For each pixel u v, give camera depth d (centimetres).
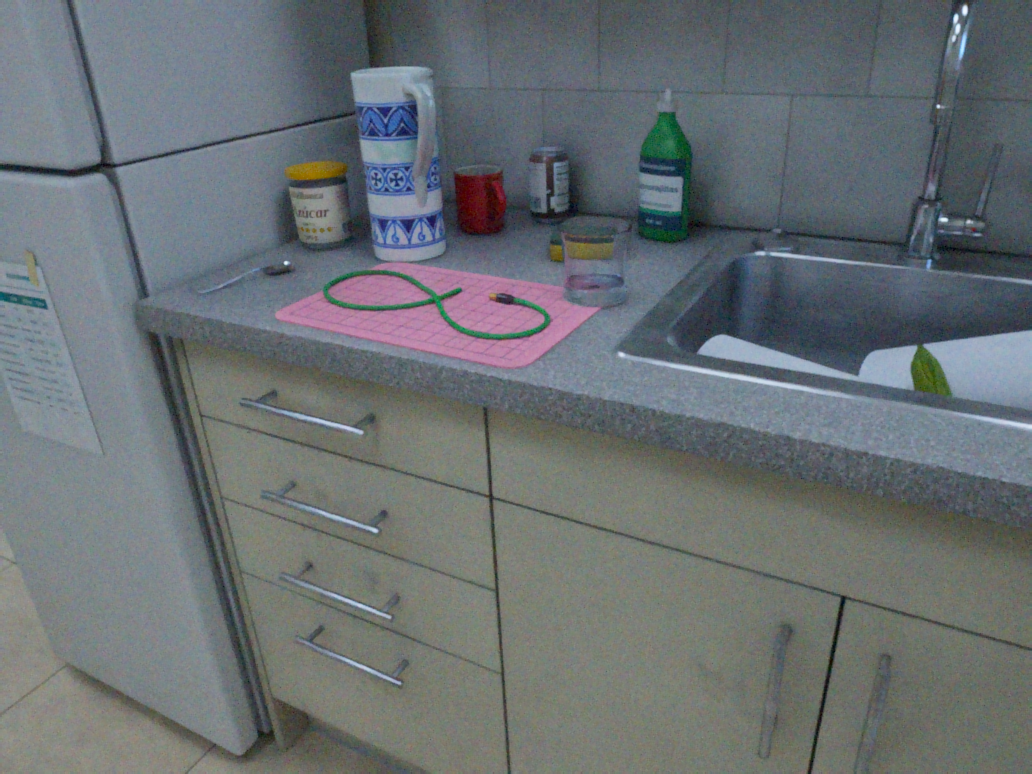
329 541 110.9
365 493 102.6
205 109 108.8
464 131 138.9
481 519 94.2
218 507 121.2
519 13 125.3
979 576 67.4
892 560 70.7
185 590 123.2
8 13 87.0
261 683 138.6
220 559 127.0
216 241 114.6
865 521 70.4
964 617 69.6
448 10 130.8
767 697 78.8
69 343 109.5
